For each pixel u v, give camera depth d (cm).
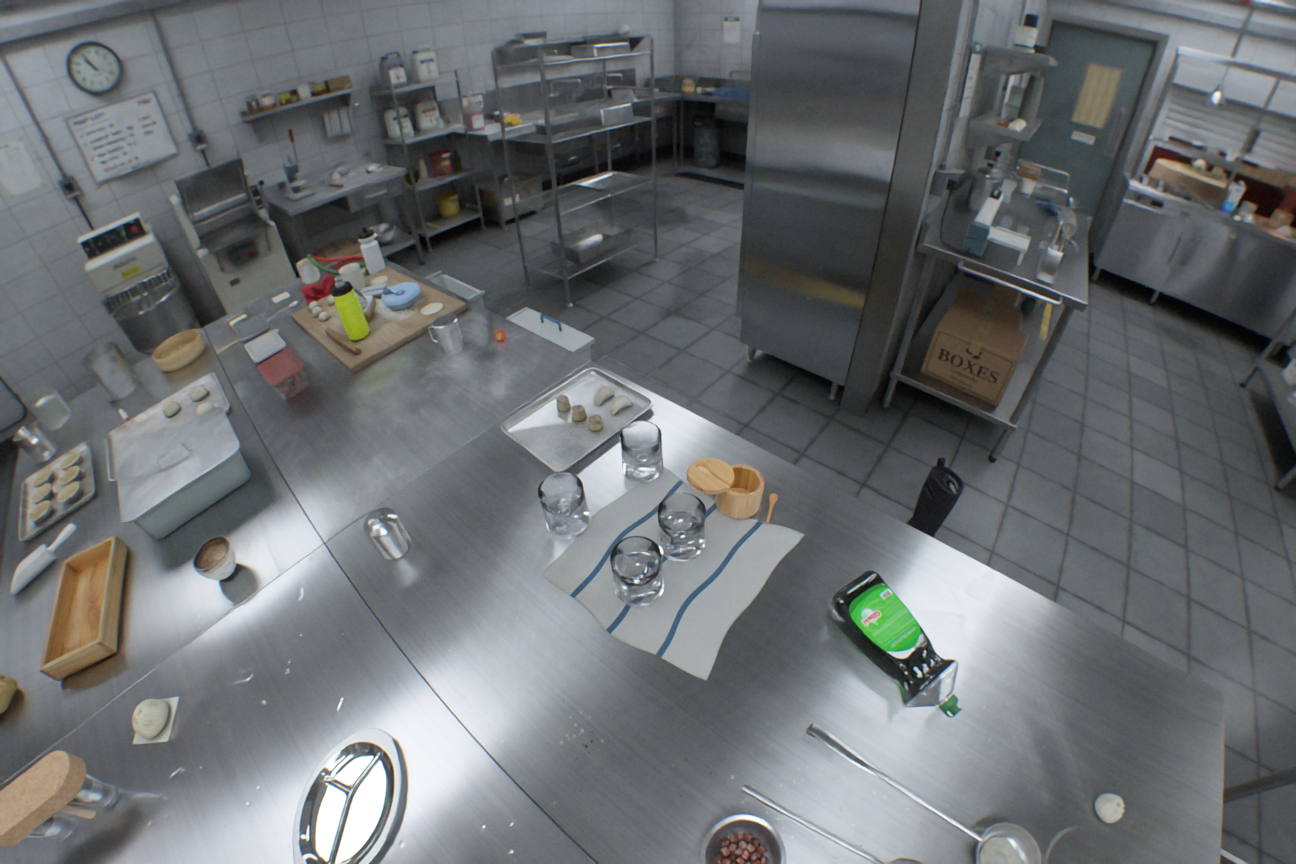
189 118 248.9
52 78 180.3
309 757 62.7
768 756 65.3
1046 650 72.8
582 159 543.5
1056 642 73.6
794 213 204.5
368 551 92.8
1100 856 48.0
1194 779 52.3
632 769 64.6
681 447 113.6
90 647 66.7
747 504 95.5
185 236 281.0
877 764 63.0
